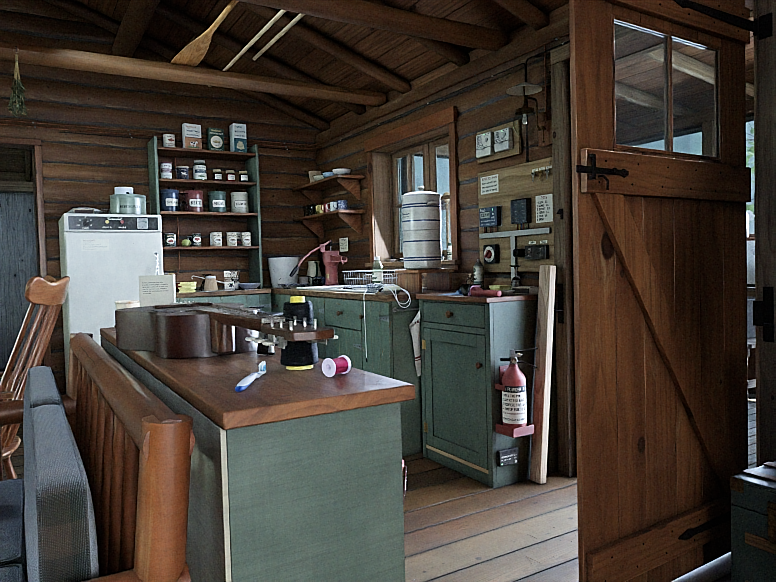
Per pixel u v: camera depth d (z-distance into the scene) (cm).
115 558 118.6
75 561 83.7
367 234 469.2
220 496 85.5
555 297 298.9
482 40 326.5
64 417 124.7
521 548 224.9
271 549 88.2
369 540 96.4
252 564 86.8
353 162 483.0
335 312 385.9
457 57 364.0
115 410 104.9
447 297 305.8
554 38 299.7
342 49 396.6
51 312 226.1
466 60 366.9
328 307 394.5
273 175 524.4
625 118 551.8
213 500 88.9
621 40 264.3
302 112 521.0
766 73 211.0
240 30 416.3
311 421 91.0
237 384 97.5
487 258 341.0
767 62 210.6
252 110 513.8
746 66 423.3
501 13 324.6
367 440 95.9
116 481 118.6
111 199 419.7
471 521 249.0
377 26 298.1
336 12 283.5
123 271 403.0
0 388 212.3
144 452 81.1
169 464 81.4
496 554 220.5
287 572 89.5
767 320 213.7
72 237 387.5
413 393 98.4
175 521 82.2
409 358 336.5
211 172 497.5
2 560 137.1
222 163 501.6
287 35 406.3
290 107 515.3
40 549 82.1
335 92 425.6
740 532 182.1
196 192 470.9
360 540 95.6
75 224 389.2
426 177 423.9
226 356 136.0
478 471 293.9
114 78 459.5
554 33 299.5
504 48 331.1
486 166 346.5
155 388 125.4
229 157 491.5
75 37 446.6
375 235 458.4
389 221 464.4
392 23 299.0
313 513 91.4
